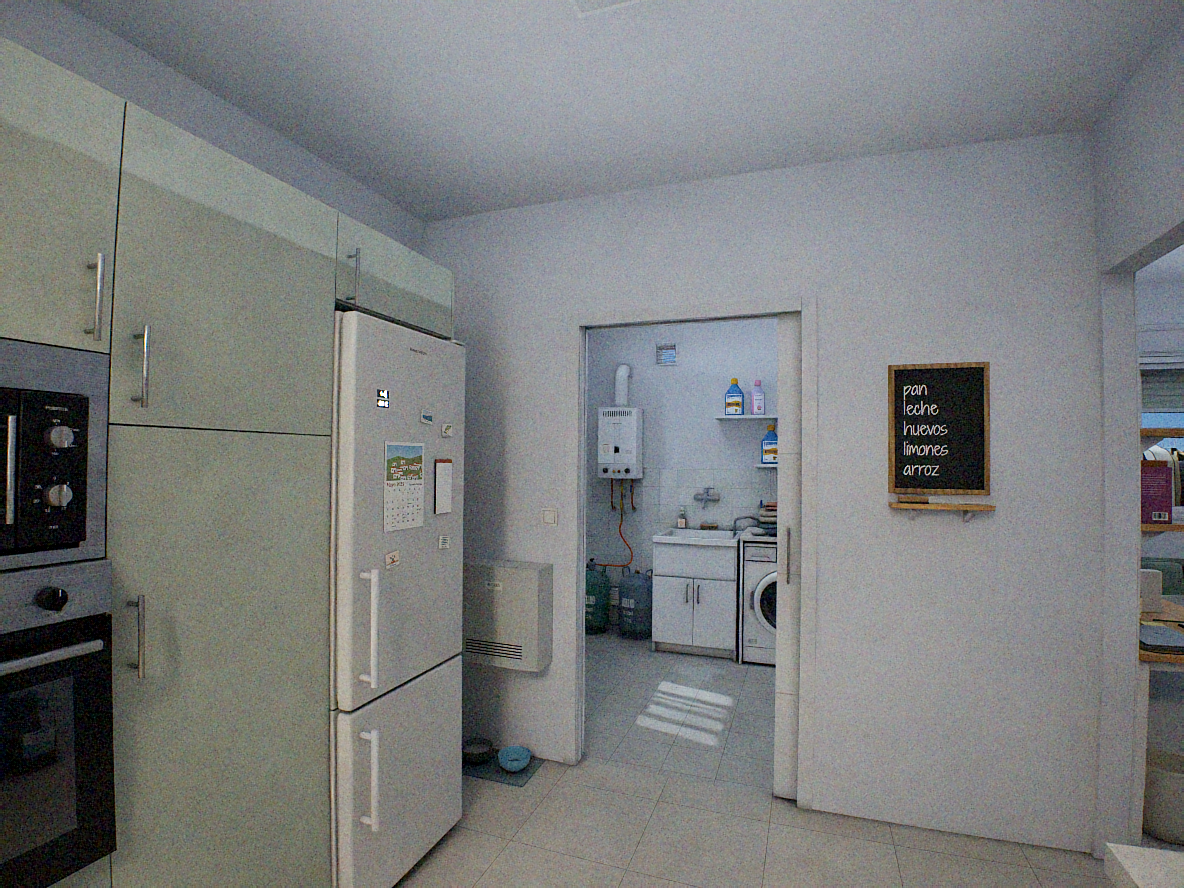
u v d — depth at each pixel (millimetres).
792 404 2425
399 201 2782
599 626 4731
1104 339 2001
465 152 2330
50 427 1002
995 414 2142
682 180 2555
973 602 2151
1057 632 2054
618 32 1649
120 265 1140
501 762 2585
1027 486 2100
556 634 2729
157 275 1212
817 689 2333
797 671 2392
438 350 2058
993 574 2131
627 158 2371
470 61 1778
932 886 1863
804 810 2317
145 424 1193
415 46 1707
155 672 1206
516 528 2813
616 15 1582
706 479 4786
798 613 2397
